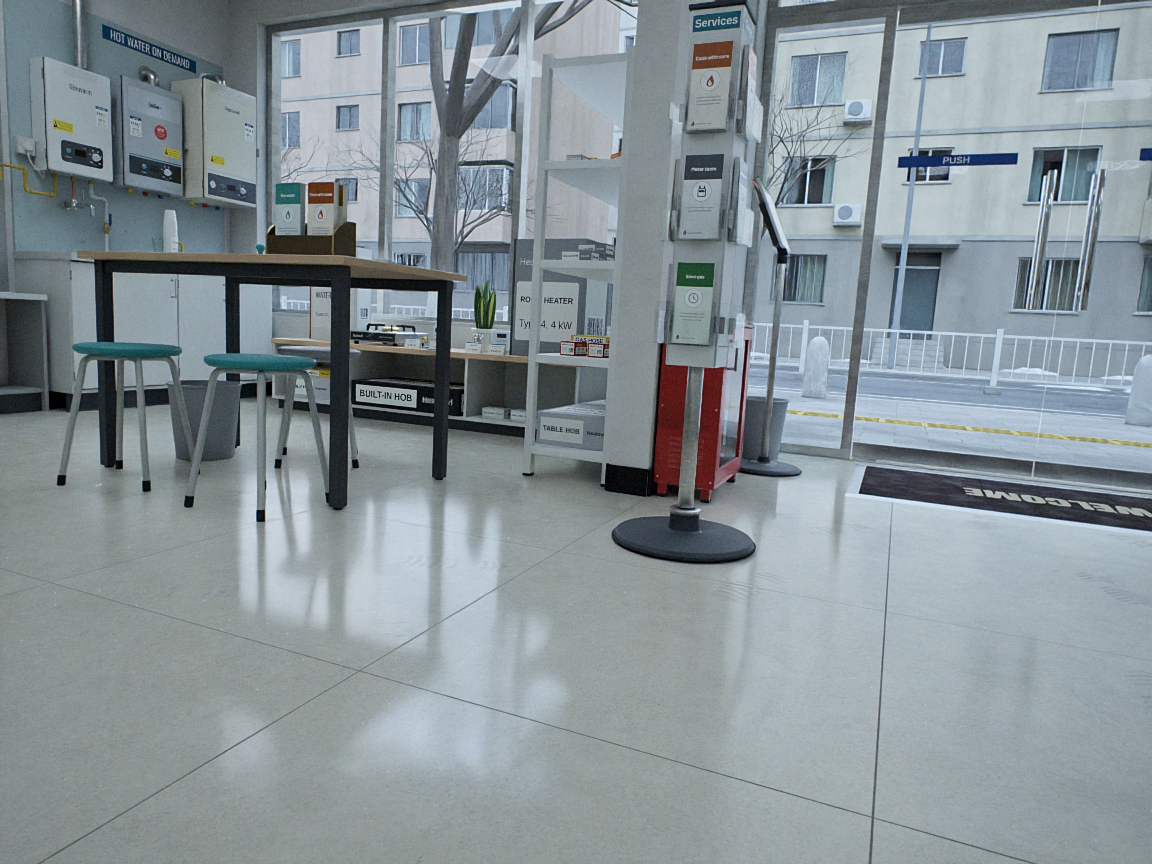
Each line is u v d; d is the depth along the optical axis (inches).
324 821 34.70
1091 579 78.73
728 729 44.77
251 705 44.48
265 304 196.27
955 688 51.81
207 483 99.42
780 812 37.22
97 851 32.02
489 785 38.08
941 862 34.26
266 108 199.84
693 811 36.92
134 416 153.91
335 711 44.33
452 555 74.85
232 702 44.69
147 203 181.49
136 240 179.92
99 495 90.26
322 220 87.33
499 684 48.75
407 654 52.34
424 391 161.14
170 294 170.67
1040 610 68.41
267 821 34.48
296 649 52.16
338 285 85.79
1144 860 35.17
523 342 154.73
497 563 73.15
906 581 74.64
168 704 44.07
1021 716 48.37
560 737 42.88
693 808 37.15
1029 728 46.88
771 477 125.96
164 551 71.21
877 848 34.96
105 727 41.34
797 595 68.80
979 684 52.64
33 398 152.43
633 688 49.22
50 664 48.08
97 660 48.96
